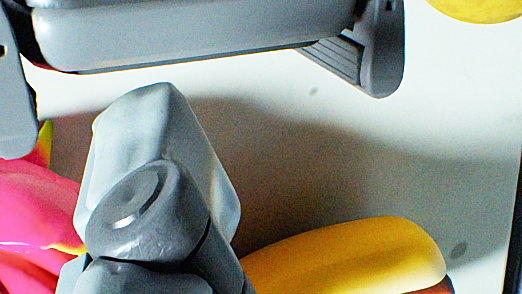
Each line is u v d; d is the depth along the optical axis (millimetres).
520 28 432
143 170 111
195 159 121
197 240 106
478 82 442
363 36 232
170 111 122
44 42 195
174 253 104
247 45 216
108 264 103
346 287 416
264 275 413
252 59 373
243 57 370
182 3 203
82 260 107
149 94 125
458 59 426
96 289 100
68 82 342
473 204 499
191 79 366
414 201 475
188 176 107
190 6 204
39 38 195
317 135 415
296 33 220
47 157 348
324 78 397
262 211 429
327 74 396
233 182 410
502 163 489
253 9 211
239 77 376
